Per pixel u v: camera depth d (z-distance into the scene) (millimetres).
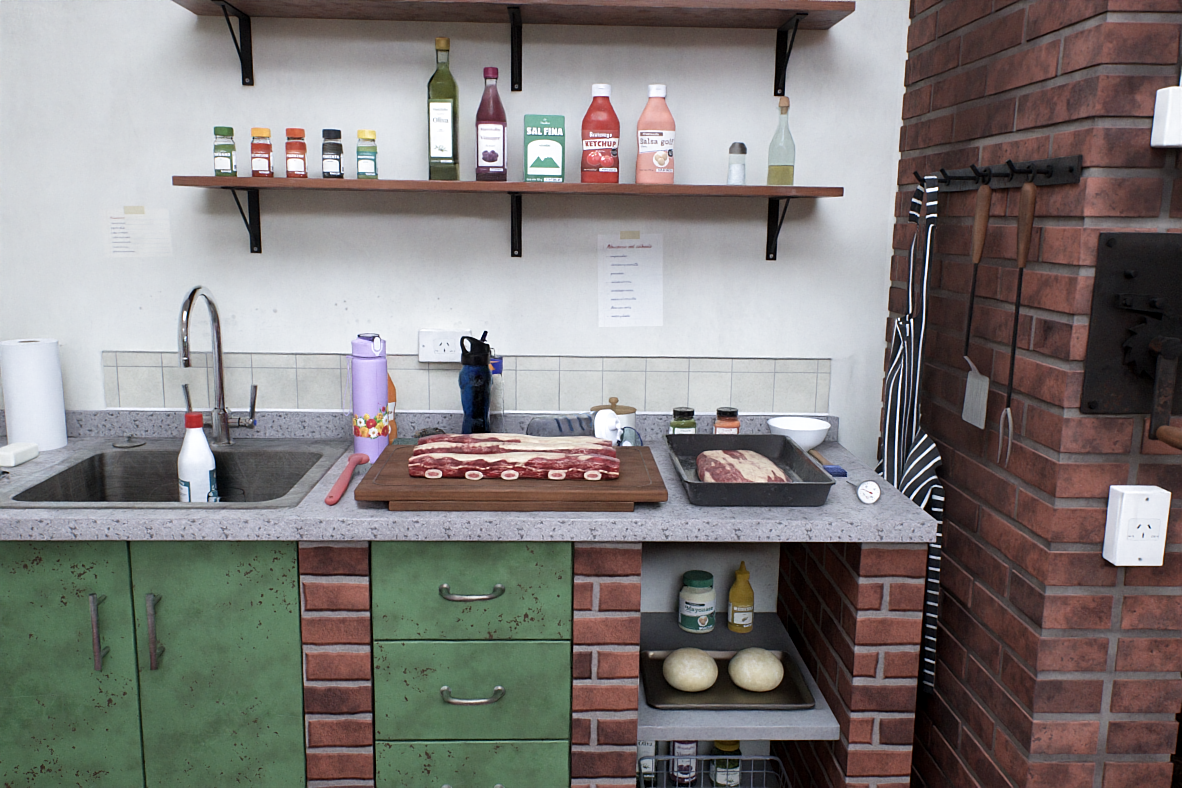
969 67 1805
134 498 2106
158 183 2135
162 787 1758
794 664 2044
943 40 1942
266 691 1732
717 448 2102
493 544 1698
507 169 2155
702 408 2258
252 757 1753
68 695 1720
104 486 2079
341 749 1754
